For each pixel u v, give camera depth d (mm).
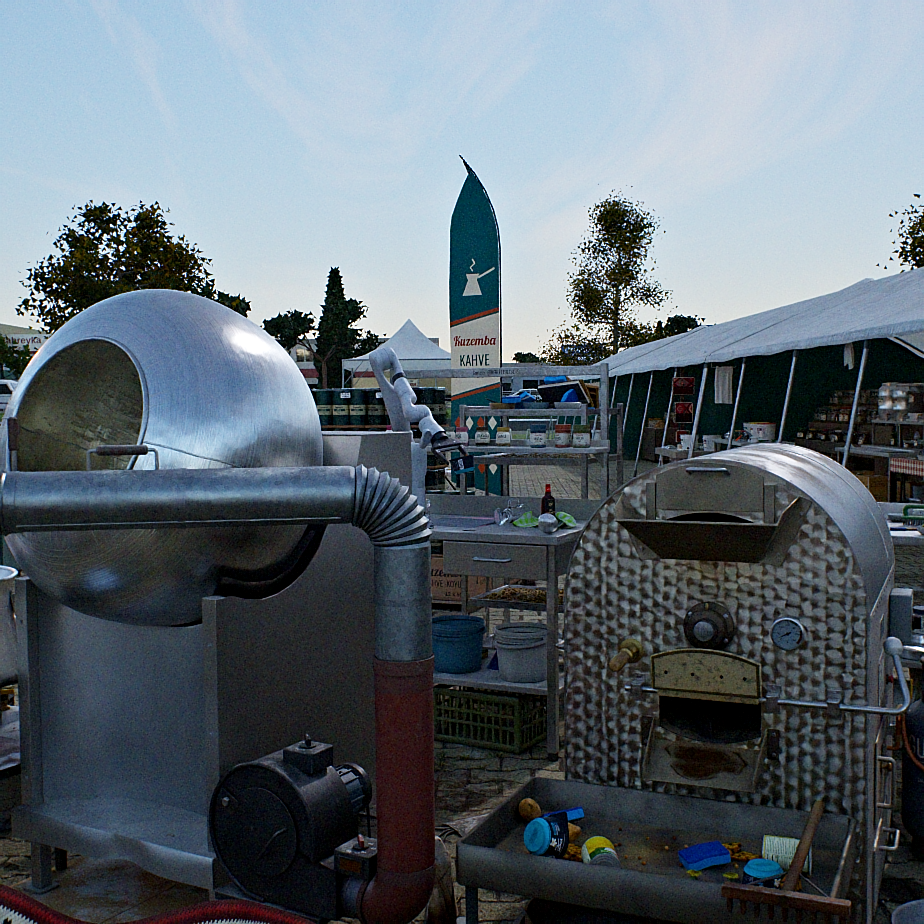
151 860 2930
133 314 2946
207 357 2840
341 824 2723
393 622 2488
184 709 3159
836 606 2698
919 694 4471
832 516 2703
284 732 3057
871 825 2799
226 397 2808
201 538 2788
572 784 2930
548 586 4339
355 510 2462
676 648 2857
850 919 2724
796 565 2730
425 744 2520
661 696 3081
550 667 4353
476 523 4695
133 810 3175
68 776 3283
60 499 2356
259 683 2967
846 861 2445
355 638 3325
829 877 2539
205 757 3110
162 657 3195
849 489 3261
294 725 3093
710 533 2679
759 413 18229
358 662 3341
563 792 2941
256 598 3036
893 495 13182
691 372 18154
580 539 2941
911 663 4336
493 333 9007
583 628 2951
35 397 3299
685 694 2824
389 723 2503
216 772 2846
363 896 2571
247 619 2922
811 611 2722
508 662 4488
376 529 2482
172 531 2763
